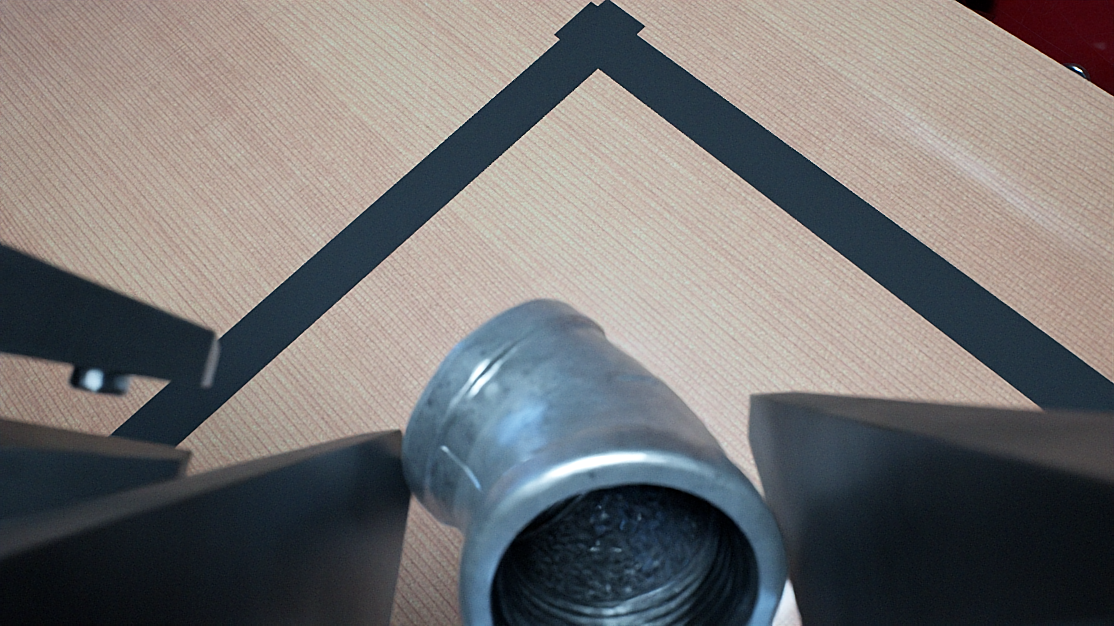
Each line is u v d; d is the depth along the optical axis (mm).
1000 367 360
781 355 375
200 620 57
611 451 85
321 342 408
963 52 418
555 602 110
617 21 453
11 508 66
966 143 400
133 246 443
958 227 385
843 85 420
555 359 107
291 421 395
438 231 421
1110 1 640
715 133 420
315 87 465
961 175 394
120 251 443
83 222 453
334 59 470
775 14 441
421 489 112
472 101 447
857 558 67
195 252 436
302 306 416
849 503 67
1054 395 353
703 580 106
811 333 377
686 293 392
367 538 96
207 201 447
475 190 427
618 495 129
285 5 490
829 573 77
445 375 108
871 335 373
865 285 381
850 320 377
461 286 409
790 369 372
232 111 467
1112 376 353
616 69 442
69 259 445
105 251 444
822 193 400
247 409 400
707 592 104
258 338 413
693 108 427
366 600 93
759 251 394
